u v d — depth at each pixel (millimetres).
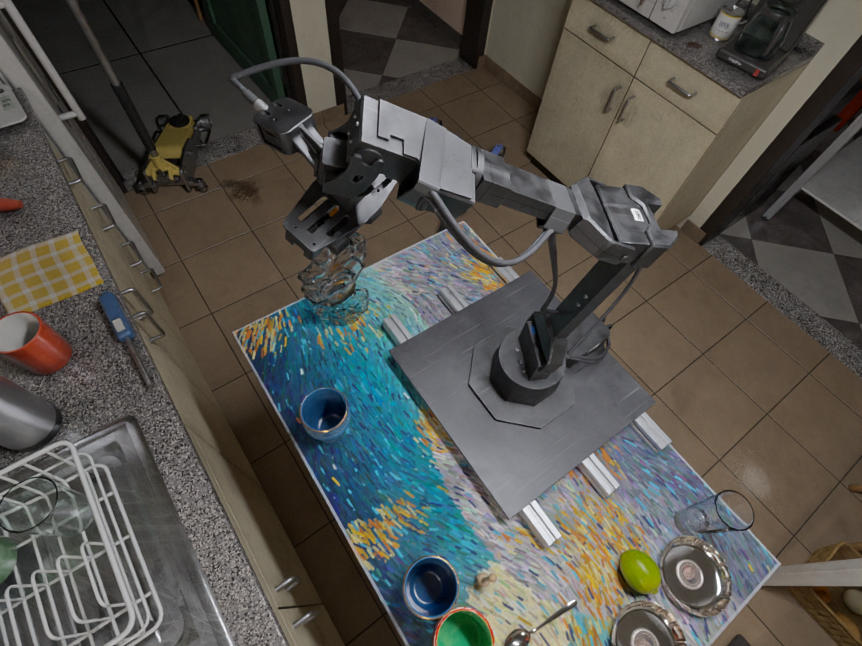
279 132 436
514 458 826
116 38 2856
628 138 1939
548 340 743
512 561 775
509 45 2765
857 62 1561
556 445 844
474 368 900
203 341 1875
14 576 681
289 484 1626
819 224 2518
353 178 424
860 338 2150
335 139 419
